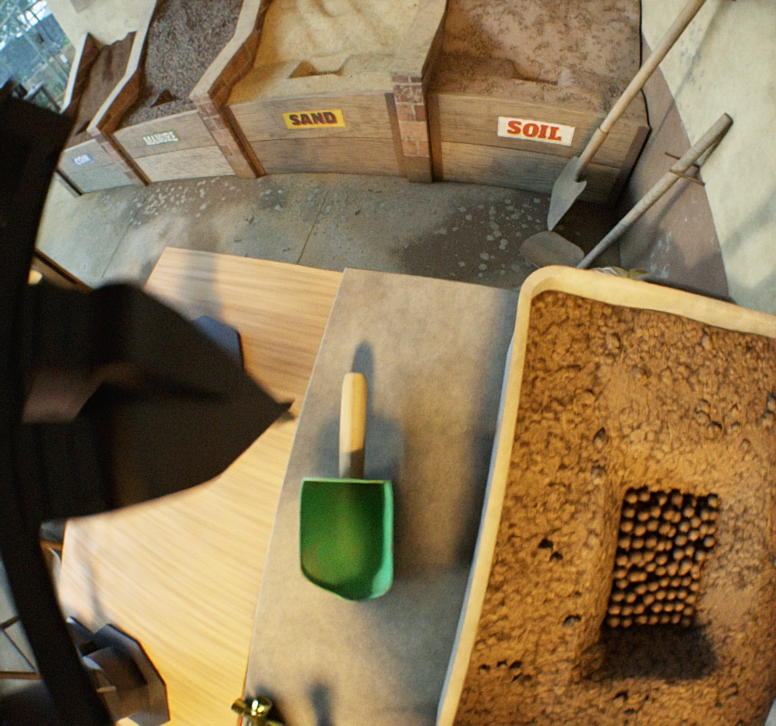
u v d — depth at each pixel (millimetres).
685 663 209
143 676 354
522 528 259
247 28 1235
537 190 1490
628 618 255
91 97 1525
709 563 262
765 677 173
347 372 430
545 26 1121
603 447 275
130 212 1725
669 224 933
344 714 292
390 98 1184
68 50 3581
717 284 671
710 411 273
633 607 261
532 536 256
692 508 274
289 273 592
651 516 282
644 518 277
